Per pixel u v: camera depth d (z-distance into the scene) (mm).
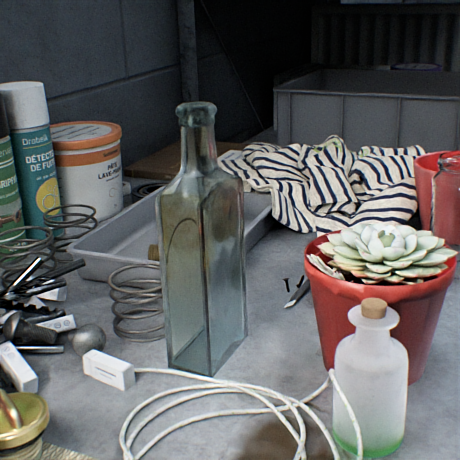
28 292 621
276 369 567
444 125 1188
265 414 511
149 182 1080
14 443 432
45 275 636
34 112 794
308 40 1939
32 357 597
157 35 1206
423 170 780
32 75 930
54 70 970
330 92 1248
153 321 652
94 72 1055
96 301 695
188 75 1284
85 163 877
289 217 847
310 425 497
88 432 497
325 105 1269
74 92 1017
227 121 1517
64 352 604
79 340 579
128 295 657
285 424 494
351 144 1275
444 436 481
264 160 1020
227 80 1490
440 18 1742
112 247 808
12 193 773
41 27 934
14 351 553
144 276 703
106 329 640
